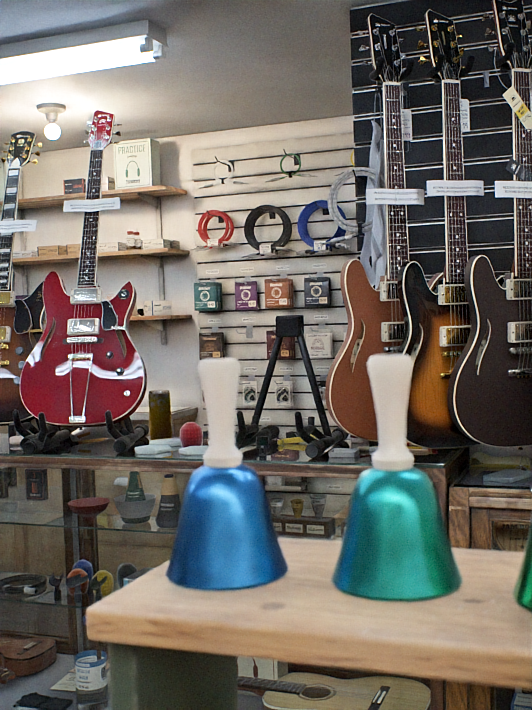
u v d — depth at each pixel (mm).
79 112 3628
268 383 2446
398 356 497
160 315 3992
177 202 4191
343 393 2111
